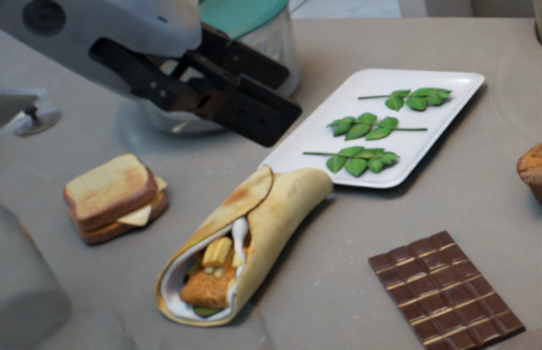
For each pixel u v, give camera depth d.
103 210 0.881
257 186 0.843
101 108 1.171
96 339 0.764
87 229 0.880
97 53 0.409
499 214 0.839
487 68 1.092
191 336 0.752
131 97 0.424
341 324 0.741
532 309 0.724
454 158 0.932
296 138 0.991
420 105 1.011
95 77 0.411
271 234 0.804
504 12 2.660
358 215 0.871
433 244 0.807
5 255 0.901
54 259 0.881
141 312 0.789
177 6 0.442
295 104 0.474
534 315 0.718
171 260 0.774
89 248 0.889
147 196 0.903
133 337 0.761
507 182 0.881
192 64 0.439
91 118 1.150
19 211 0.975
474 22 1.213
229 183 0.956
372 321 0.739
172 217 0.916
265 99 0.467
